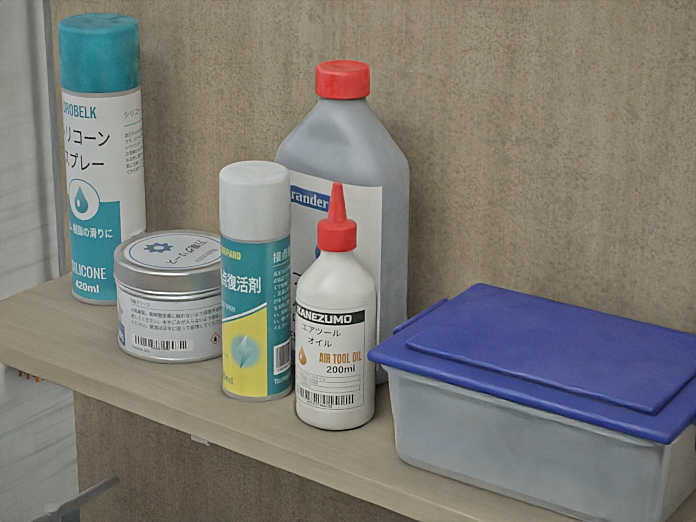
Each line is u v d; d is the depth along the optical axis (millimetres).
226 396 1132
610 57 1048
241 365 1115
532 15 1075
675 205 1051
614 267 1093
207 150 1300
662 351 999
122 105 1237
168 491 1455
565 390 951
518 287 1148
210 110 1284
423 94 1150
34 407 3193
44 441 3241
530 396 947
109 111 1233
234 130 1275
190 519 1448
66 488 3329
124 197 1264
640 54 1034
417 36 1139
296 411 1110
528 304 1071
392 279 1123
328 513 1335
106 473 1504
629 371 969
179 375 1164
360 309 1051
